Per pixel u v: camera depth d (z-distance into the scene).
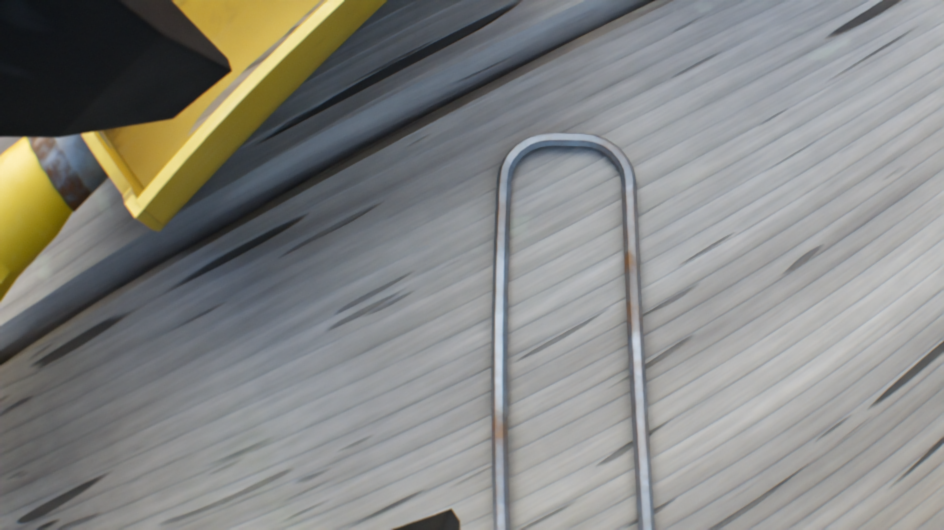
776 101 0.227
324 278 0.187
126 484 0.146
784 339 0.196
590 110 0.219
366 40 0.221
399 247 0.194
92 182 0.152
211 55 0.065
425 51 0.222
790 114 0.226
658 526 0.168
